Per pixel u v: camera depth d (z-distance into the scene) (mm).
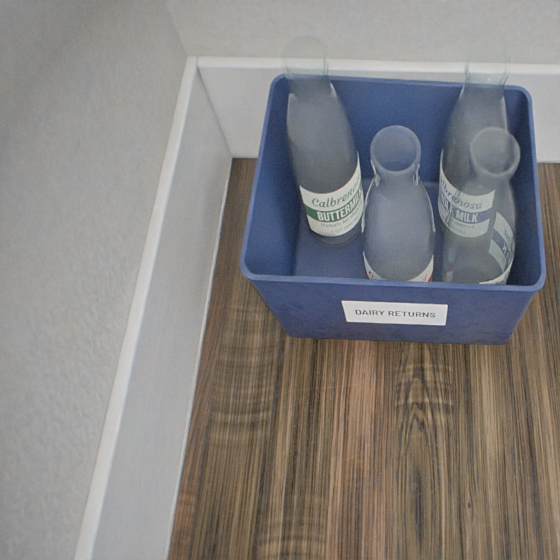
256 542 574
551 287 712
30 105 385
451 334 643
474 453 622
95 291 463
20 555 374
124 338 506
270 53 653
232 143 752
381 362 660
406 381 652
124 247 510
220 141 728
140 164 541
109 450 466
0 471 356
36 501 390
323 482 601
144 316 521
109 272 485
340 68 656
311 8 607
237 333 666
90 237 456
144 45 549
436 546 581
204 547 570
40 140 395
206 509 585
